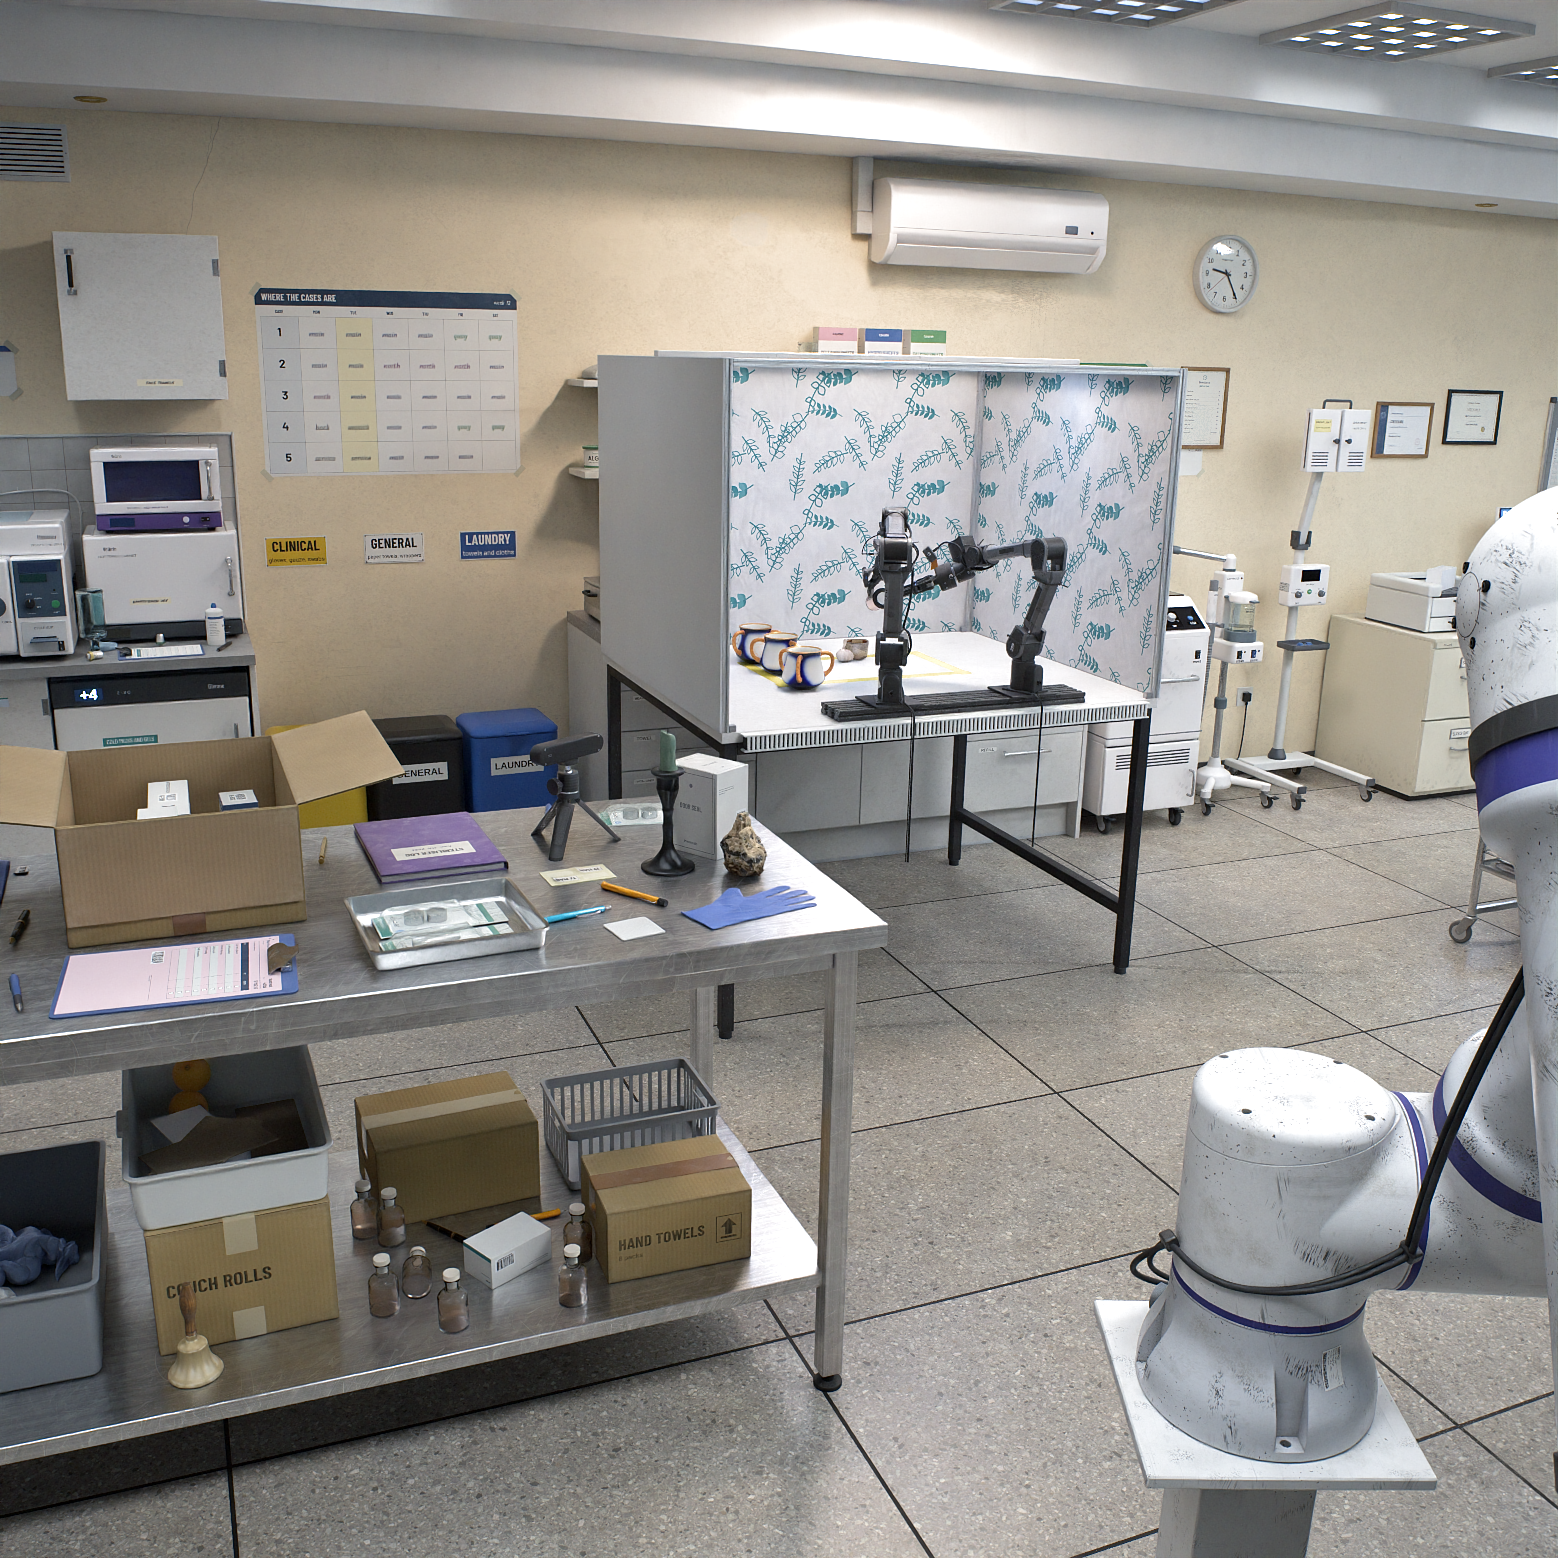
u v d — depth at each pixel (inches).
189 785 104.22
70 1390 87.45
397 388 191.72
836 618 196.26
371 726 103.23
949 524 198.96
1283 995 170.07
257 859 89.41
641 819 112.94
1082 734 220.33
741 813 101.52
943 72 184.27
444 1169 105.72
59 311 164.00
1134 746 168.07
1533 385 264.48
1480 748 28.88
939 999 167.55
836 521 192.60
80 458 179.49
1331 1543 90.05
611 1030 158.30
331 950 87.38
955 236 206.74
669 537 155.96
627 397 165.51
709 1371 105.20
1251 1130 44.29
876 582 165.66
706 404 142.01
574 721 208.87
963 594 202.59
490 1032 157.19
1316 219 237.80
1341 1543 90.05
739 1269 101.33
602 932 91.01
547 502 203.09
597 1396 102.36
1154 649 164.73
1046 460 182.74
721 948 89.30
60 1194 102.58
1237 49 193.85
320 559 193.63
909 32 176.77
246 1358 90.91
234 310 181.97
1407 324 250.19
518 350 196.26
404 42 164.89
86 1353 88.07
